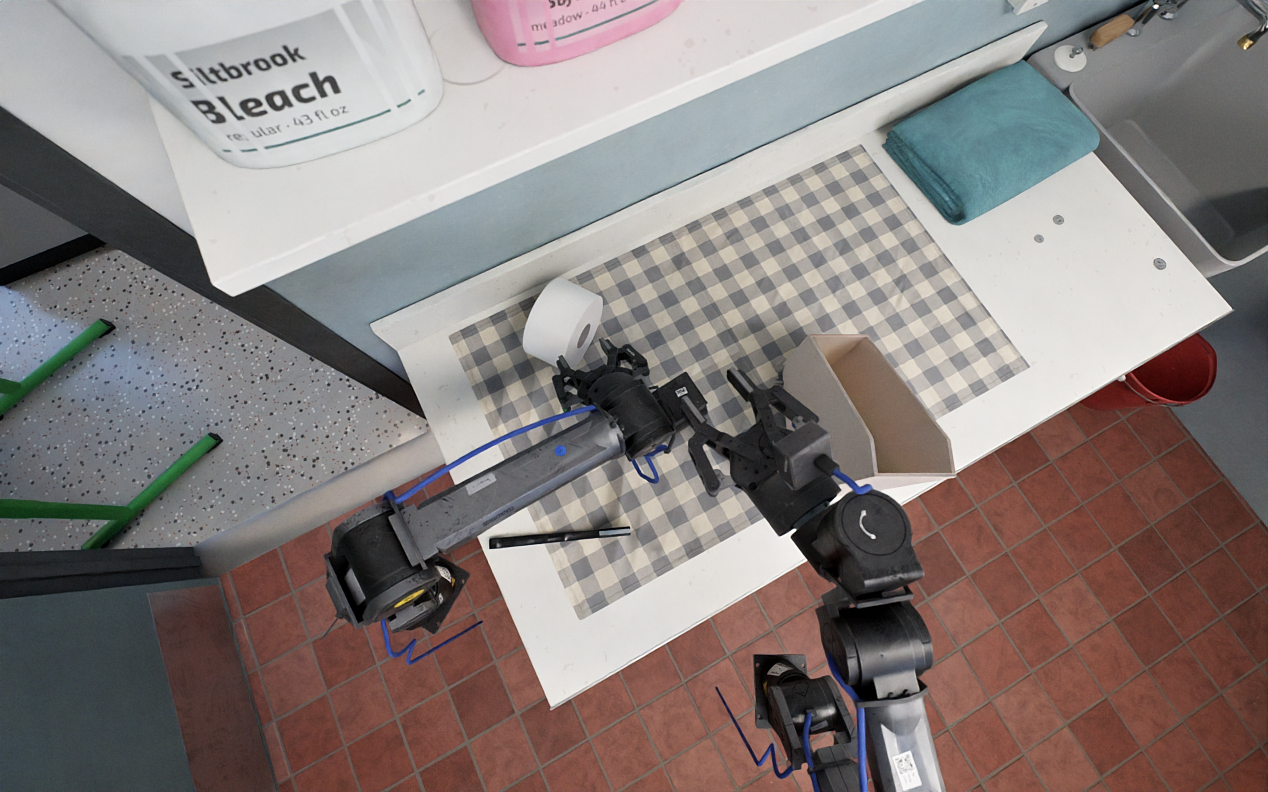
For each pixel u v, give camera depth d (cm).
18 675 102.8
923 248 99.5
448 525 46.4
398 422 176.6
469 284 86.6
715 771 150.7
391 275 77.5
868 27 80.1
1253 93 125.3
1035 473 174.7
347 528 44.6
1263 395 155.5
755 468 51.4
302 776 149.1
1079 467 175.4
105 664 118.9
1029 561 167.2
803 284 97.2
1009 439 90.1
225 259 35.5
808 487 47.5
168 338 183.6
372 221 36.9
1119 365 93.8
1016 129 98.8
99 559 134.8
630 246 99.0
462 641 158.9
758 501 50.0
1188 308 97.0
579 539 83.8
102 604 124.4
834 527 41.0
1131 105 141.7
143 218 51.0
